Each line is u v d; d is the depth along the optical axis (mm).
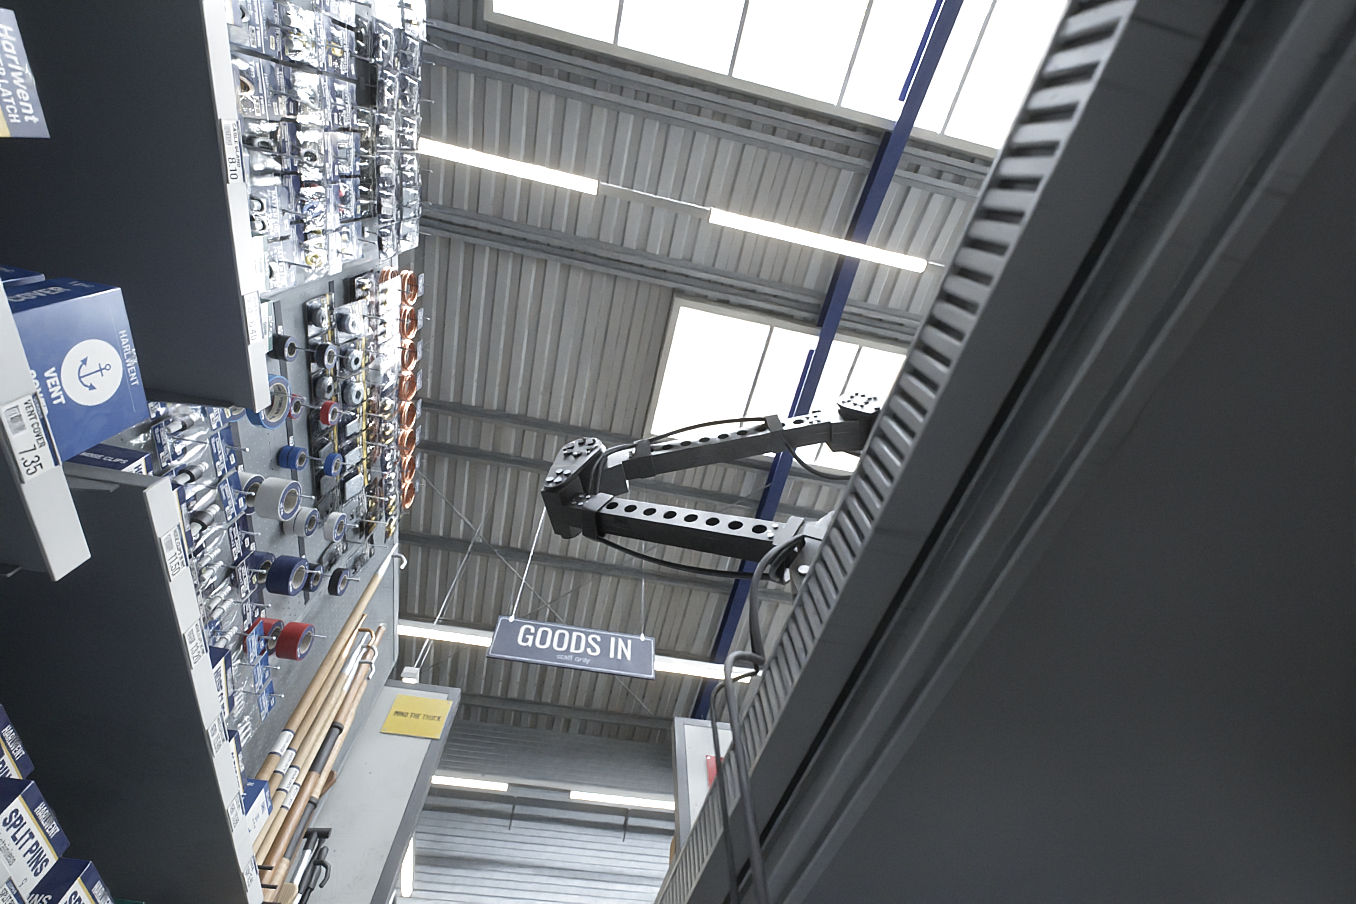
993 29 4819
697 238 5788
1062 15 219
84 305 502
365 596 1887
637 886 6893
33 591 691
